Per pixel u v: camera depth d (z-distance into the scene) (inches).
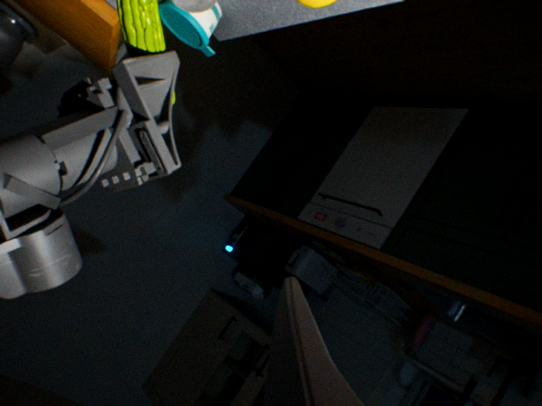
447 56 80.28
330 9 25.60
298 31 101.62
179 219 115.99
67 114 16.94
